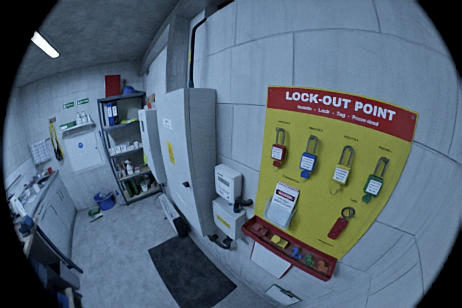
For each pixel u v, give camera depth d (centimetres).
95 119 132.2
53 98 61.7
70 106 91.3
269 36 29.4
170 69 57.4
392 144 16.1
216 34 42.3
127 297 52.4
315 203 33.0
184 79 64.6
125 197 179.2
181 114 46.6
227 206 60.5
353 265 24.7
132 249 107.8
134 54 123.0
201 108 49.4
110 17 37.3
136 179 213.0
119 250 99.1
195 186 58.2
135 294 59.5
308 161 30.2
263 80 35.9
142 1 37.8
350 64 18.8
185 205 75.8
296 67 28.0
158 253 114.1
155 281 81.5
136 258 98.9
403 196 14.7
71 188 110.6
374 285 13.7
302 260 33.3
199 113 49.4
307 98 28.2
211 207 70.4
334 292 29.6
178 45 53.9
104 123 145.9
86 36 39.3
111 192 163.1
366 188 20.6
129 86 145.1
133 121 155.5
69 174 107.2
